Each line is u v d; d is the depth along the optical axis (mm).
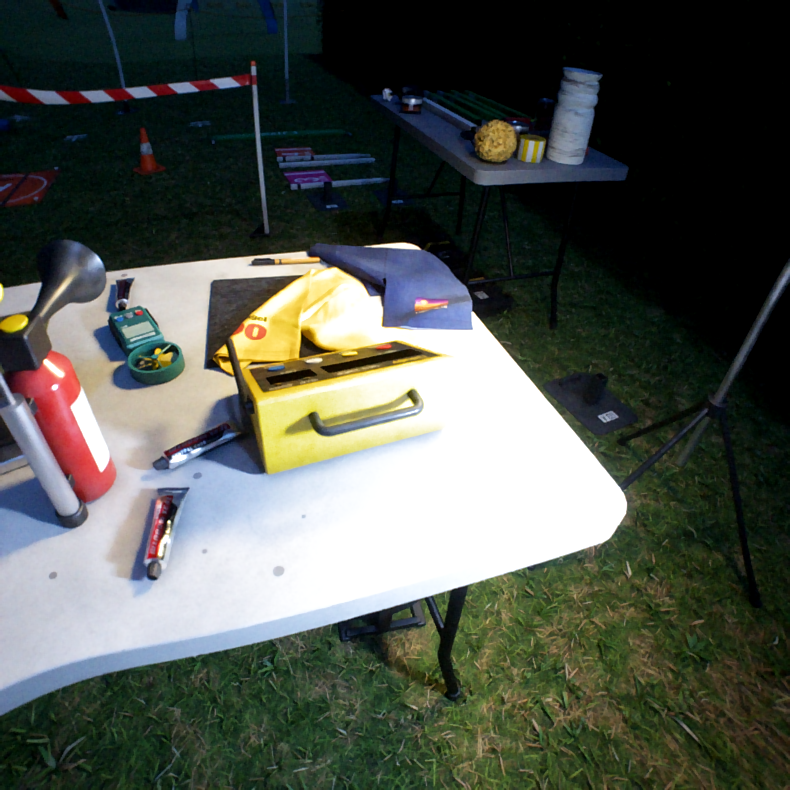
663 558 1350
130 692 1018
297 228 2890
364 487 591
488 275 2555
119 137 4410
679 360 2089
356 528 548
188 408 680
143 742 953
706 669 1111
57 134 4547
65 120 5005
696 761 989
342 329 820
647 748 990
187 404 686
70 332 801
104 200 3170
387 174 3752
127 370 735
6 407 419
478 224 1812
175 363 715
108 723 975
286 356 768
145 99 5821
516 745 981
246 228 2860
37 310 471
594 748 981
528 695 1066
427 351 637
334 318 819
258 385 575
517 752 968
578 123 1577
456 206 3315
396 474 609
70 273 517
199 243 2710
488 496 591
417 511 569
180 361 726
